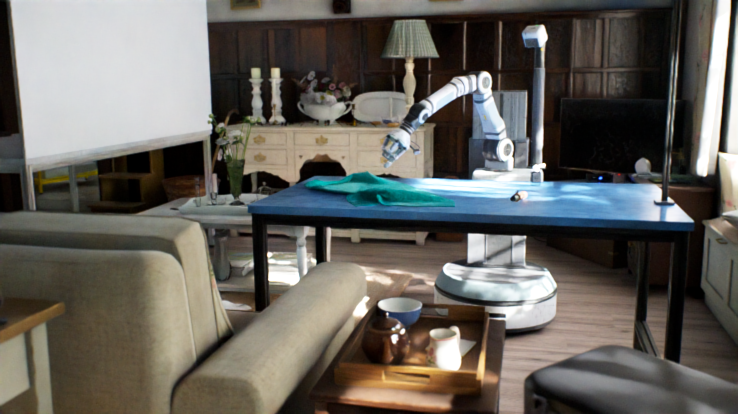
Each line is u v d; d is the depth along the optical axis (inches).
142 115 161.21
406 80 202.29
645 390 49.98
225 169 235.16
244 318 89.08
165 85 170.76
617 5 198.08
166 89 171.28
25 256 56.95
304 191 107.02
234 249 198.59
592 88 202.88
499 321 75.75
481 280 130.03
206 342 63.54
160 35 167.74
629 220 83.43
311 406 73.02
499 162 130.66
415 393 58.63
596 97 203.07
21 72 122.93
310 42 220.51
